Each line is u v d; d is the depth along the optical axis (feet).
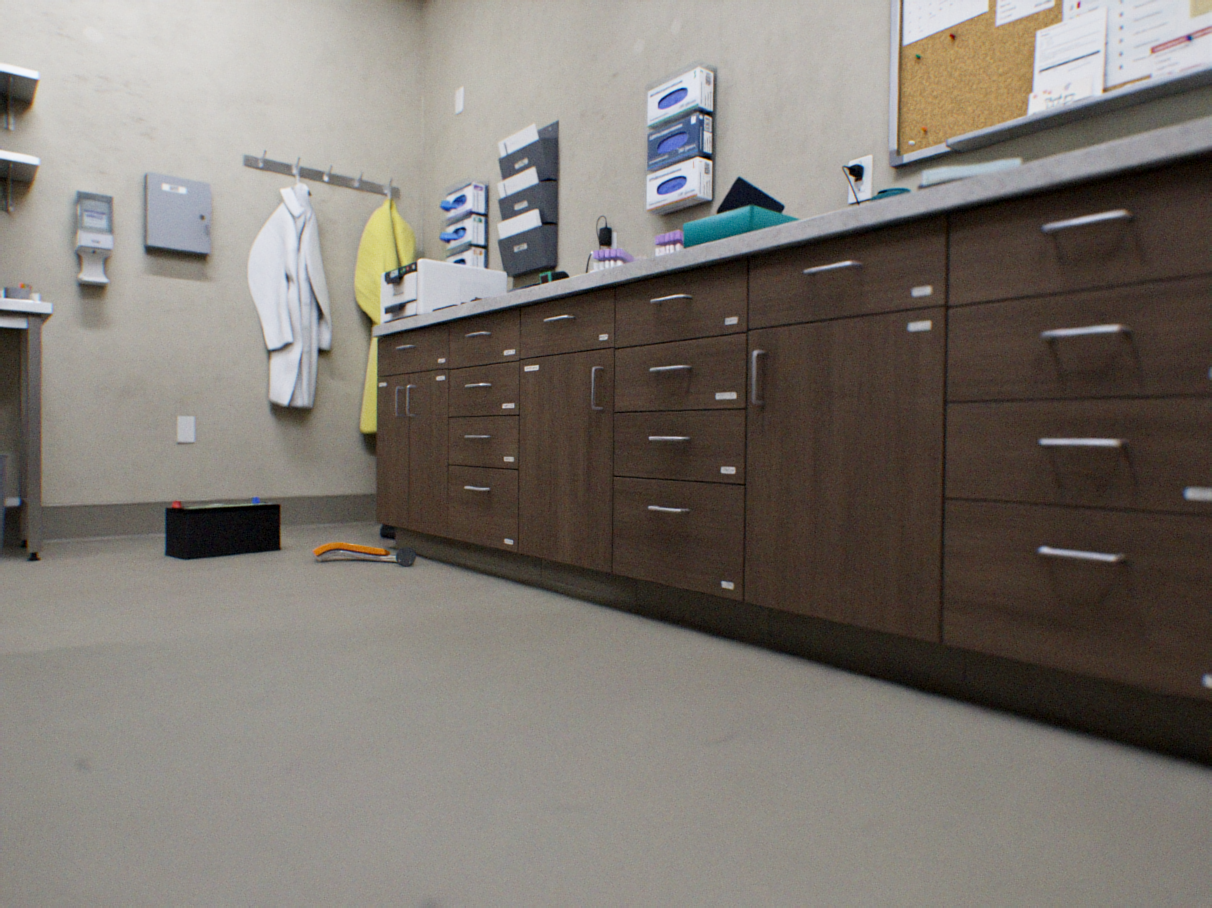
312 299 12.293
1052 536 3.994
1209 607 3.495
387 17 13.274
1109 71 5.531
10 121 10.168
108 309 10.885
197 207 11.337
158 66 11.203
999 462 4.196
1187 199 3.555
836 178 7.294
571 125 10.416
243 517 9.754
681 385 6.026
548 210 10.557
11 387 10.239
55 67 10.464
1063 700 4.210
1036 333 4.052
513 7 11.490
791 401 5.236
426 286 9.422
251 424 12.063
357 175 13.008
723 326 5.697
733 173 8.256
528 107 11.193
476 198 11.879
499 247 11.303
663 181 8.713
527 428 7.642
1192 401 3.542
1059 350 3.967
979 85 6.234
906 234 4.603
